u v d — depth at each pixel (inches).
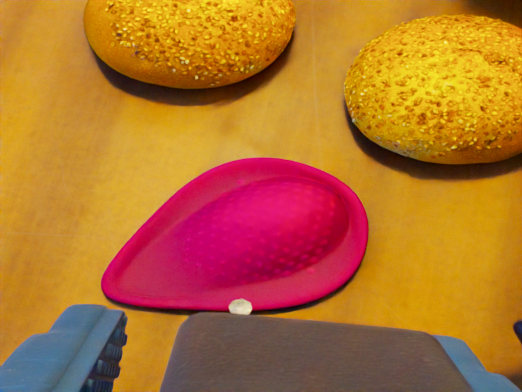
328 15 13.25
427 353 3.07
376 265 11.61
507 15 13.19
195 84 12.20
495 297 11.40
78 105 12.68
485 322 11.27
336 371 2.77
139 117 12.59
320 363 2.84
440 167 12.18
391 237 11.77
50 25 13.26
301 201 11.24
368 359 2.93
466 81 11.14
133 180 12.18
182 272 11.43
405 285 11.49
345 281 11.34
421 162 12.21
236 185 11.97
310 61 12.92
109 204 12.04
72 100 12.72
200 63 11.86
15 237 11.86
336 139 12.39
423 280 11.51
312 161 12.25
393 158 12.25
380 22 13.18
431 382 2.76
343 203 11.80
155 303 11.24
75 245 11.80
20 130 12.53
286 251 11.20
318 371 2.76
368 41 13.04
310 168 11.98
